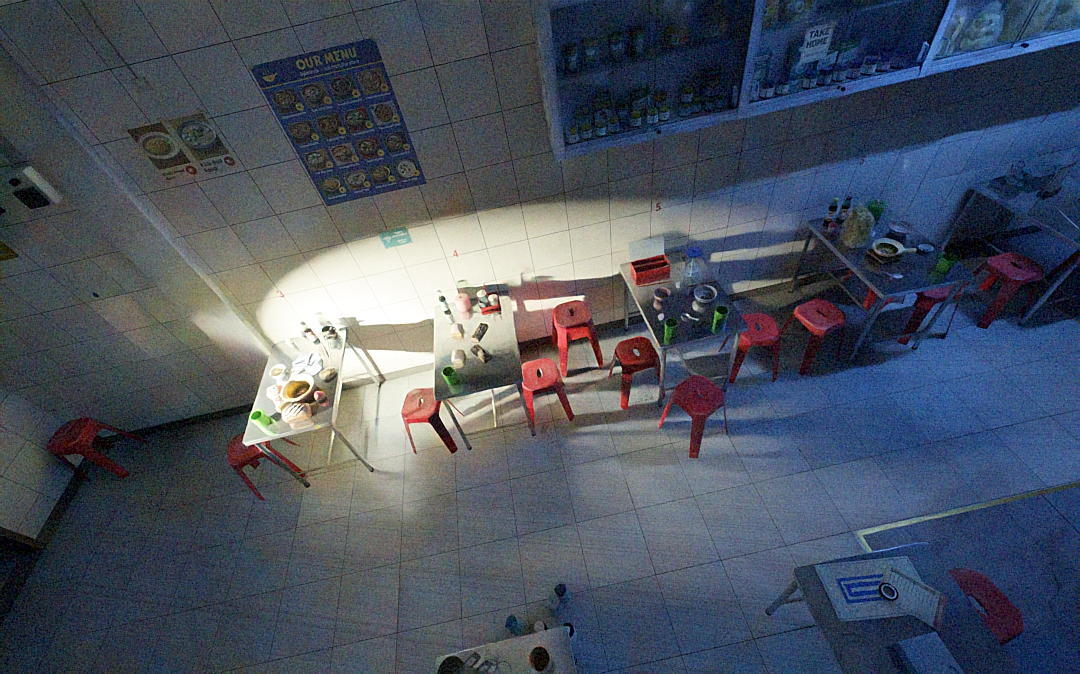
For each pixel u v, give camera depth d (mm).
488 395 3822
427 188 2881
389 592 2890
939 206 3672
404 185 2840
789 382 3449
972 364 3309
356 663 2655
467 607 2761
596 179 3022
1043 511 2619
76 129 2347
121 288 3044
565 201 3105
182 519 3488
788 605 2511
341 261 3162
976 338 3448
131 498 3694
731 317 3006
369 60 2338
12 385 3485
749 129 2940
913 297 3804
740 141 2990
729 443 3199
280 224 2898
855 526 2722
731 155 3053
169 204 2700
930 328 3288
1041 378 3155
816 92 2595
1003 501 2685
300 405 2962
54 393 3609
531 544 2950
